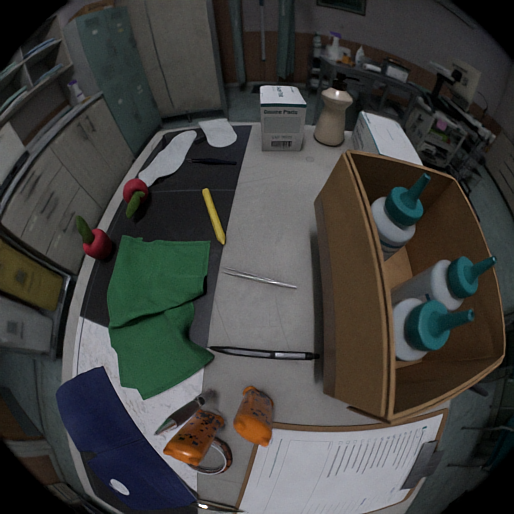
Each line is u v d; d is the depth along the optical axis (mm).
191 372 207
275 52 1811
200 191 339
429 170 155
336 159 374
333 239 174
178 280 250
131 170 393
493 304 95
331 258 174
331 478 130
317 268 270
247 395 172
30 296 623
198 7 625
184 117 1979
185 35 902
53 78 394
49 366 750
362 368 103
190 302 252
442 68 489
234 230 301
